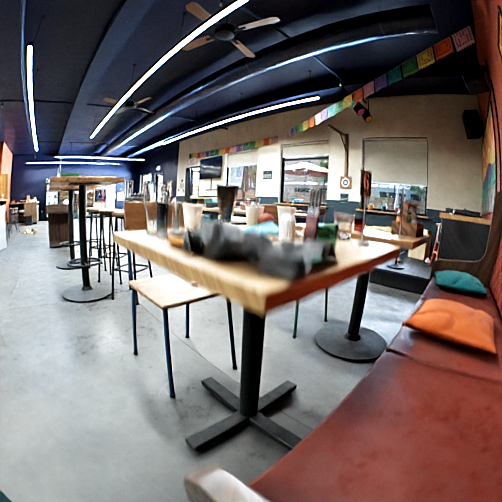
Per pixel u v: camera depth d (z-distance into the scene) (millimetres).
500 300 857
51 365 1032
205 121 6642
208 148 8425
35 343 1175
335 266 471
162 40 2812
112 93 4491
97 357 1217
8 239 4569
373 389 514
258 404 968
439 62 2463
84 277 2074
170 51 2414
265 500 169
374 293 2611
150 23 2347
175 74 4001
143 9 1842
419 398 453
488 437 273
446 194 3691
